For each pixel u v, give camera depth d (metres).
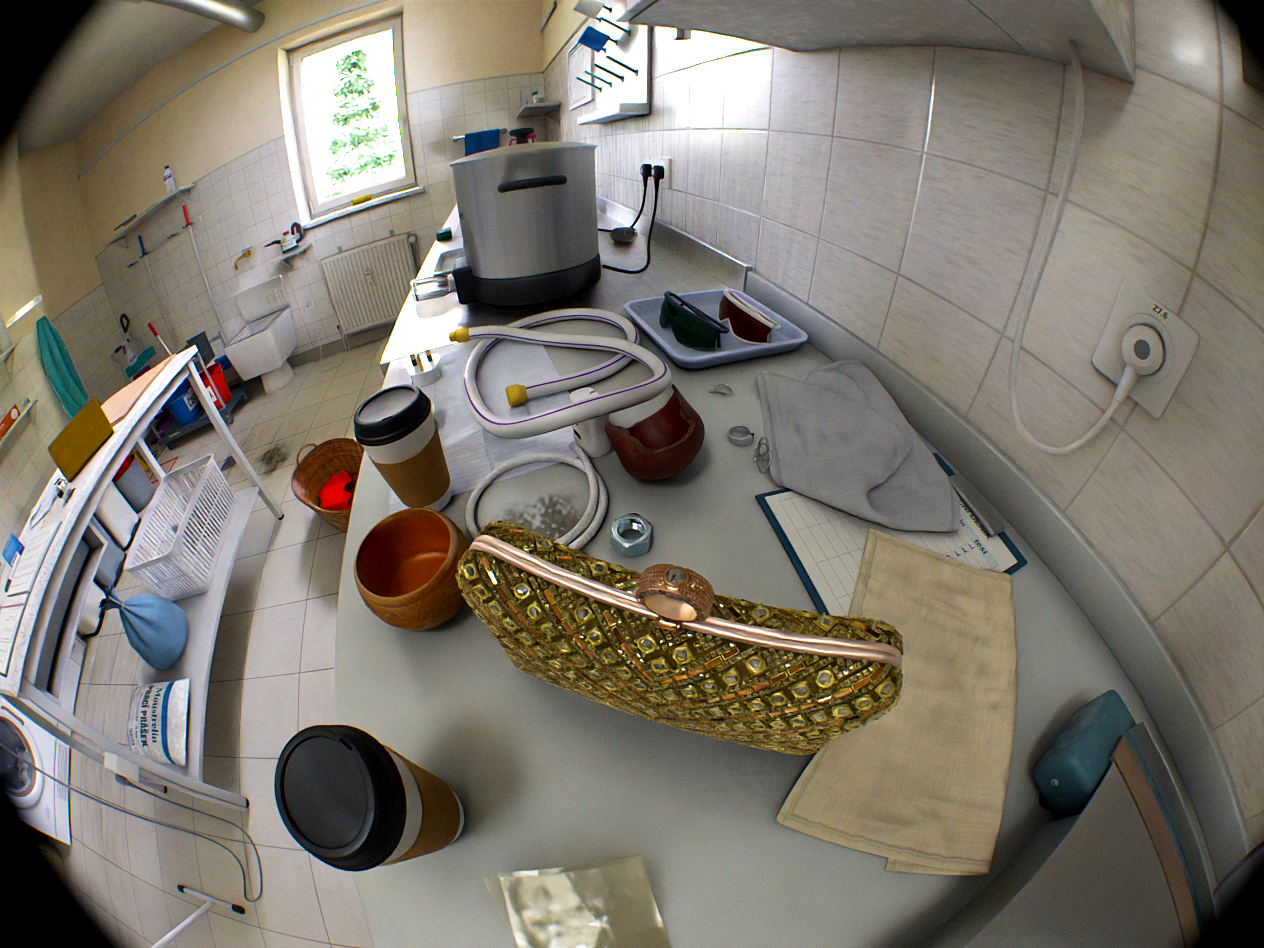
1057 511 0.270
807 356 0.548
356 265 2.198
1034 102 0.165
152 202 1.031
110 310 1.170
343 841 0.081
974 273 0.313
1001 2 0.087
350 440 1.532
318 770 0.099
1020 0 0.073
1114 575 0.211
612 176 1.238
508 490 0.358
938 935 0.090
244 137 1.254
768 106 0.485
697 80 0.614
